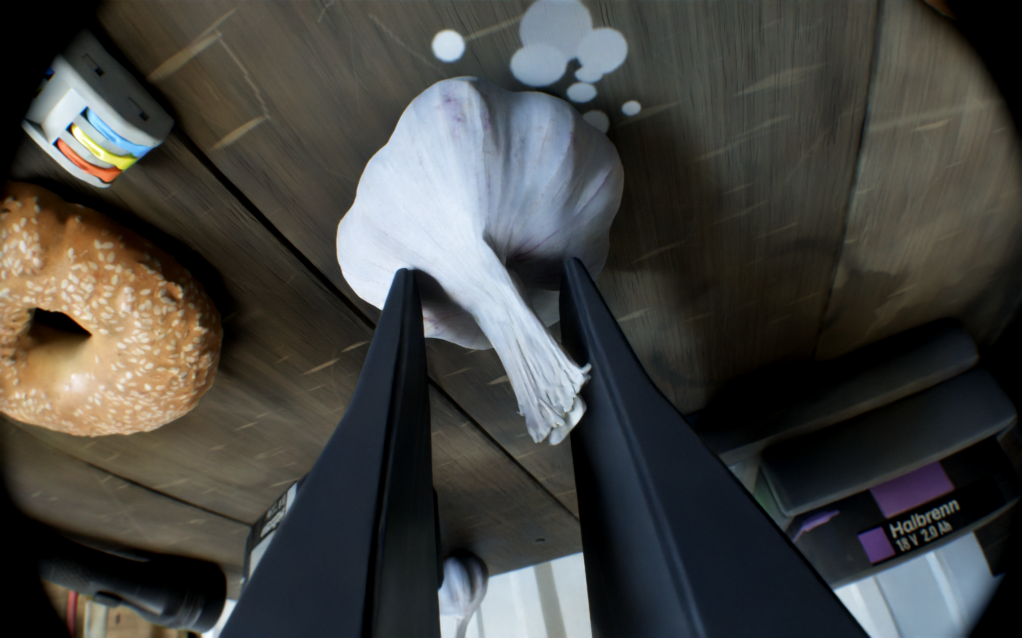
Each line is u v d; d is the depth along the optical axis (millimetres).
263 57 87
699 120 116
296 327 147
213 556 296
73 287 94
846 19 99
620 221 137
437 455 233
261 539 238
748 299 178
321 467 56
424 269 82
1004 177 149
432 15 87
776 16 97
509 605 481
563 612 460
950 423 198
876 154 133
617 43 97
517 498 300
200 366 123
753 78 109
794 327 200
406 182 79
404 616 59
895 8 98
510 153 77
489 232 76
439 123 76
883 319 212
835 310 197
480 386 191
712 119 116
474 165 74
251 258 124
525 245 81
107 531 244
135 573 259
